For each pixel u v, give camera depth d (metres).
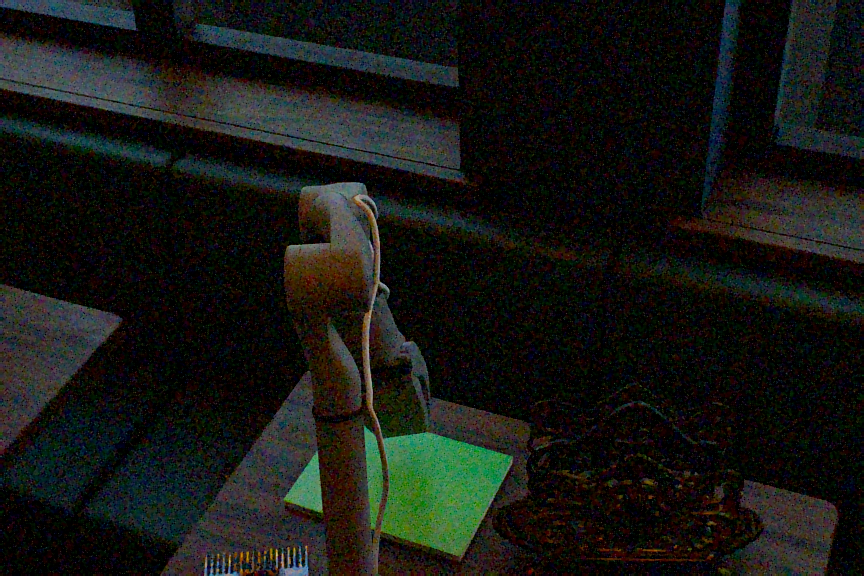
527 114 1.787
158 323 2.145
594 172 1.800
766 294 1.705
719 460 1.464
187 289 2.086
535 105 1.774
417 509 1.540
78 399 2.158
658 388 1.821
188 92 2.096
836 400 1.721
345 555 1.241
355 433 1.207
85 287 2.174
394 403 1.515
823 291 1.701
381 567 1.487
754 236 1.737
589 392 1.874
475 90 1.798
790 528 1.509
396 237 1.882
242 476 1.606
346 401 1.193
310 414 1.688
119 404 2.144
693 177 1.742
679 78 1.663
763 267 1.778
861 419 1.719
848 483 1.770
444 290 1.890
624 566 1.432
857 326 1.665
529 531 1.410
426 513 1.534
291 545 1.517
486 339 1.900
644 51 1.660
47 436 2.092
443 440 1.627
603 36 1.671
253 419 2.104
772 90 1.787
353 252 1.151
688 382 1.798
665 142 1.727
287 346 2.057
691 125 1.697
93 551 1.985
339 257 1.149
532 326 1.858
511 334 1.878
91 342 1.818
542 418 1.441
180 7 2.143
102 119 2.077
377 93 2.058
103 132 2.084
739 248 1.744
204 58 2.156
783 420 1.766
